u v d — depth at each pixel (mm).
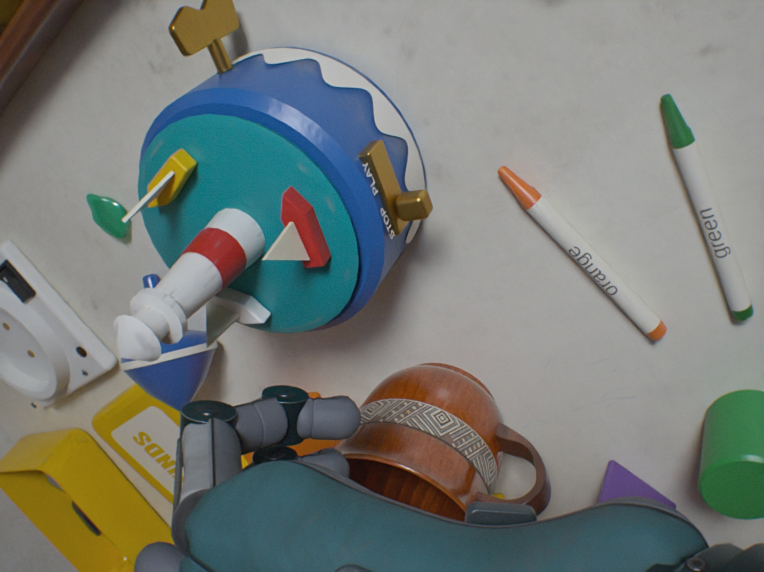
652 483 344
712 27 222
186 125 250
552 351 321
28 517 553
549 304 307
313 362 381
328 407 232
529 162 274
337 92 259
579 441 345
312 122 243
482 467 306
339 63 272
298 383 396
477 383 344
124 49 312
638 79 241
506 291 312
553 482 368
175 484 182
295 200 244
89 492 503
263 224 262
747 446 268
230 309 283
